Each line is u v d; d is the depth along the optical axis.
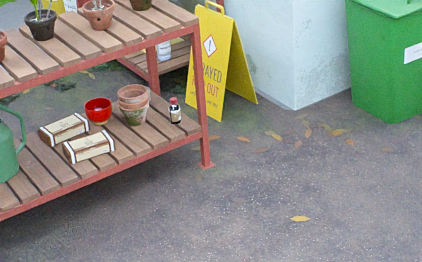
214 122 3.839
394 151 3.500
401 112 3.683
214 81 3.831
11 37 3.175
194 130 3.396
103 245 3.092
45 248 3.104
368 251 2.938
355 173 3.377
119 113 3.561
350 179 3.342
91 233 3.164
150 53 3.642
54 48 3.047
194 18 3.192
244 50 4.099
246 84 3.932
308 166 3.450
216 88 3.826
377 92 3.690
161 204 3.294
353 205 3.186
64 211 3.307
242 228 3.114
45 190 3.084
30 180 3.179
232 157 3.558
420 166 3.386
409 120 3.715
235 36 3.754
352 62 3.776
